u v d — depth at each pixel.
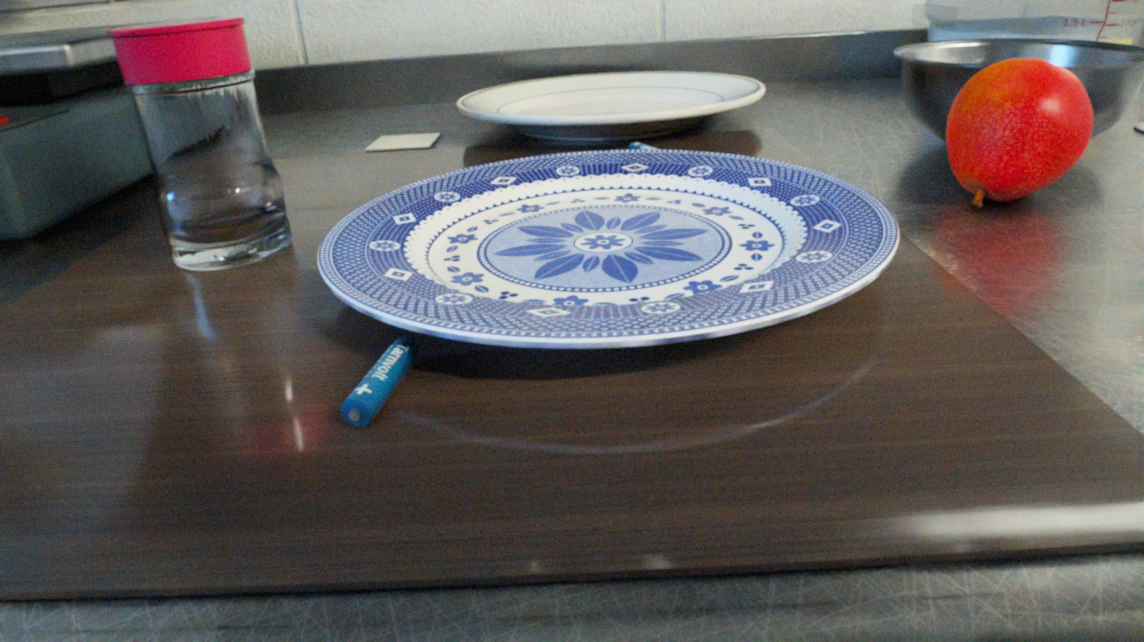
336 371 0.277
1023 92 0.383
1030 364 0.252
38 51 0.470
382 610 0.175
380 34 0.846
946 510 0.190
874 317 0.291
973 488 0.197
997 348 0.263
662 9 0.835
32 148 0.421
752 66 0.819
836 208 0.352
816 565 0.178
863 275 0.272
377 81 0.826
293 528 0.199
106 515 0.208
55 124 0.443
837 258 0.295
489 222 0.401
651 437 0.227
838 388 0.246
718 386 0.251
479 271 0.337
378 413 0.249
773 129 0.602
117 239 0.441
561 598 0.176
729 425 0.230
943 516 0.188
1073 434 0.215
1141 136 0.534
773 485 0.203
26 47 0.470
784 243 0.338
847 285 0.265
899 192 0.443
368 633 0.169
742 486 0.204
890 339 0.274
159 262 0.399
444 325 0.255
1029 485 0.196
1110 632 0.159
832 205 0.357
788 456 0.215
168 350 0.301
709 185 0.416
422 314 0.266
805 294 0.263
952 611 0.165
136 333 0.318
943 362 0.257
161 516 0.206
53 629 0.175
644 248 0.351
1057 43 0.547
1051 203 0.410
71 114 0.462
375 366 0.256
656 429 0.231
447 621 0.171
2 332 0.328
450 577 0.180
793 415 0.233
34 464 0.232
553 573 0.179
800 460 0.213
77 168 0.459
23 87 0.522
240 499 0.211
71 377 0.285
